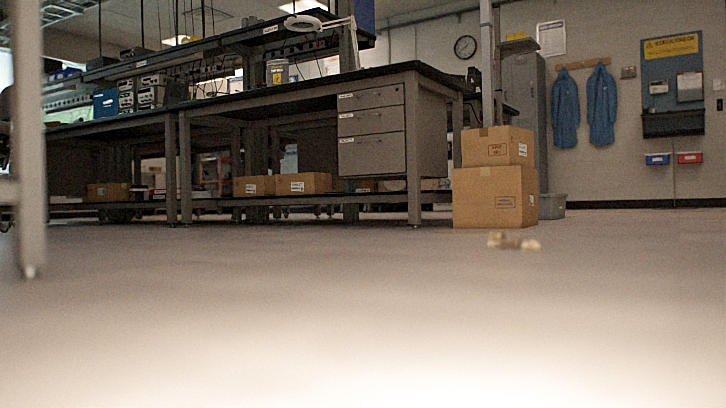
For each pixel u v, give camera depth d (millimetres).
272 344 523
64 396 388
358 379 414
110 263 1322
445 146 2954
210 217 6306
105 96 4722
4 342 550
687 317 592
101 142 4821
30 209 1066
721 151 5242
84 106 5422
